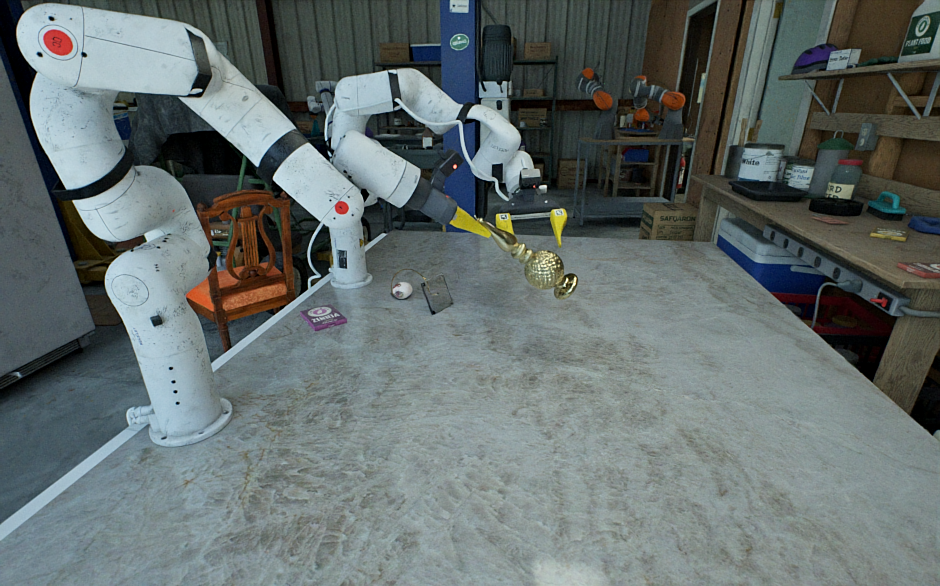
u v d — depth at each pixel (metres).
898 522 0.604
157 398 0.729
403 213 2.571
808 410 0.823
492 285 1.394
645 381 0.912
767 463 0.704
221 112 0.641
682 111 4.976
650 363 0.974
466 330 1.120
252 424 0.796
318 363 0.982
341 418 0.810
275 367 0.968
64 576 0.541
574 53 7.050
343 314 1.209
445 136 2.733
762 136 3.339
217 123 0.654
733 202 2.194
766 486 0.662
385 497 0.647
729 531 0.593
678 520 0.609
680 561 0.555
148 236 0.760
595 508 0.628
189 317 0.715
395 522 0.608
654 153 5.791
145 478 0.683
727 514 0.617
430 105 1.074
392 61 6.886
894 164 1.955
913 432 0.767
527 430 0.778
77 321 2.387
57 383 2.245
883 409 0.825
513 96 7.400
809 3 3.012
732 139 3.424
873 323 1.727
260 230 2.018
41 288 2.205
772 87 3.216
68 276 2.329
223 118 0.646
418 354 1.014
